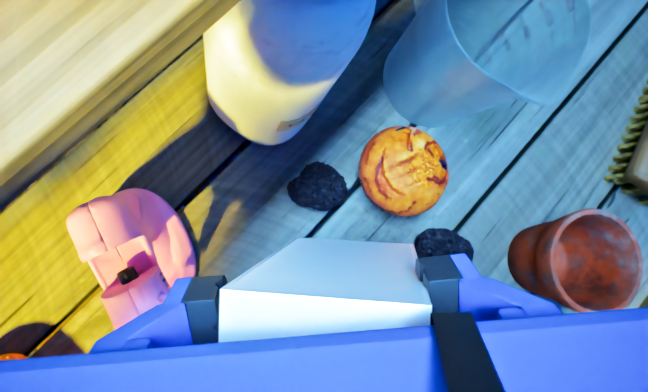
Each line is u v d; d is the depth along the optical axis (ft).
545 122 1.675
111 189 1.343
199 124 1.409
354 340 0.308
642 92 1.716
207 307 0.432
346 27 0.772
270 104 0.988
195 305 0.431
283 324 0.402
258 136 1.281
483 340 0.295
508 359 0.277
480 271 1.522
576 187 1.621
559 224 1.308
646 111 1.695
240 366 0.293
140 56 0.306
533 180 1.594
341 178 1.372
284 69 0.825
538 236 1.397
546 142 1.619
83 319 1.292
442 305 0.432
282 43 0.767
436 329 0.300
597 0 1.725
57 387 0.291
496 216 1.554
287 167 1.444
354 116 1.502
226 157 1.415
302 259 0.557
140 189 1.336
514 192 1.576
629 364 0.265
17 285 1.271
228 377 0.285
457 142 1.558
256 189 1.419
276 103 0.973
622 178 1.577
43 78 0.284
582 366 0.267
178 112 1.402
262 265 0.515
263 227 1.410
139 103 1.384
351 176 1.478
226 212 1.395
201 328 0.439
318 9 0.726
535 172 1.599
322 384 0.272
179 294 0.443
